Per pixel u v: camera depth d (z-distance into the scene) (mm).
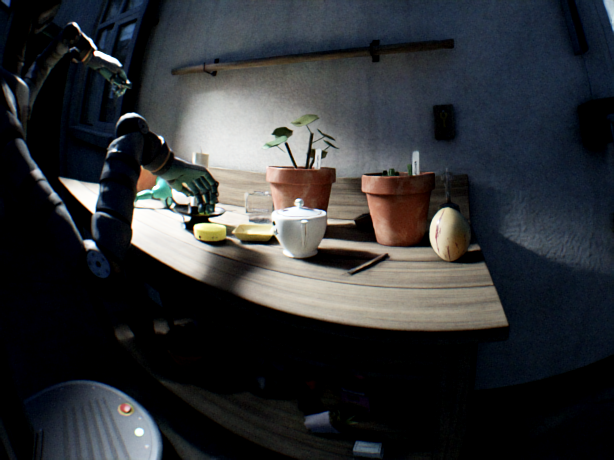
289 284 301
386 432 258
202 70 984
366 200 751
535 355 506
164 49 1141
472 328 200
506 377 489
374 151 823
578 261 604
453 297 273
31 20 187
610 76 804
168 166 364
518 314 582
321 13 1019
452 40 827
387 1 987
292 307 239
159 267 260
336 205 758
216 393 257
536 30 860
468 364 199
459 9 930
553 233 652
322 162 836
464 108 821
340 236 568
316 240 427
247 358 517
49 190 112
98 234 153
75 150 1108
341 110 883
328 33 985
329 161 834
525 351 522
